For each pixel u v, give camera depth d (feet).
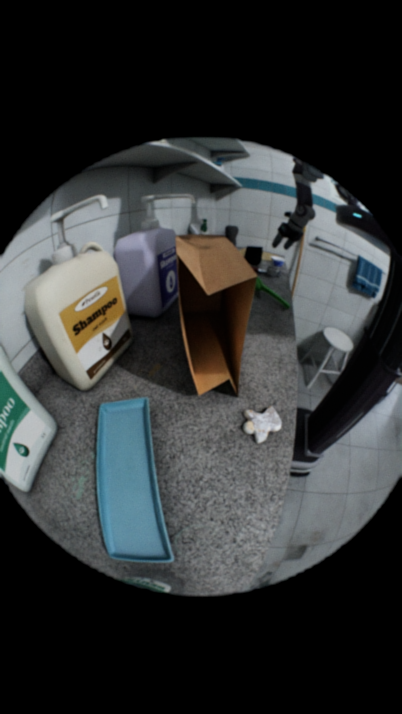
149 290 1.481
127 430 0.938
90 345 1.011
